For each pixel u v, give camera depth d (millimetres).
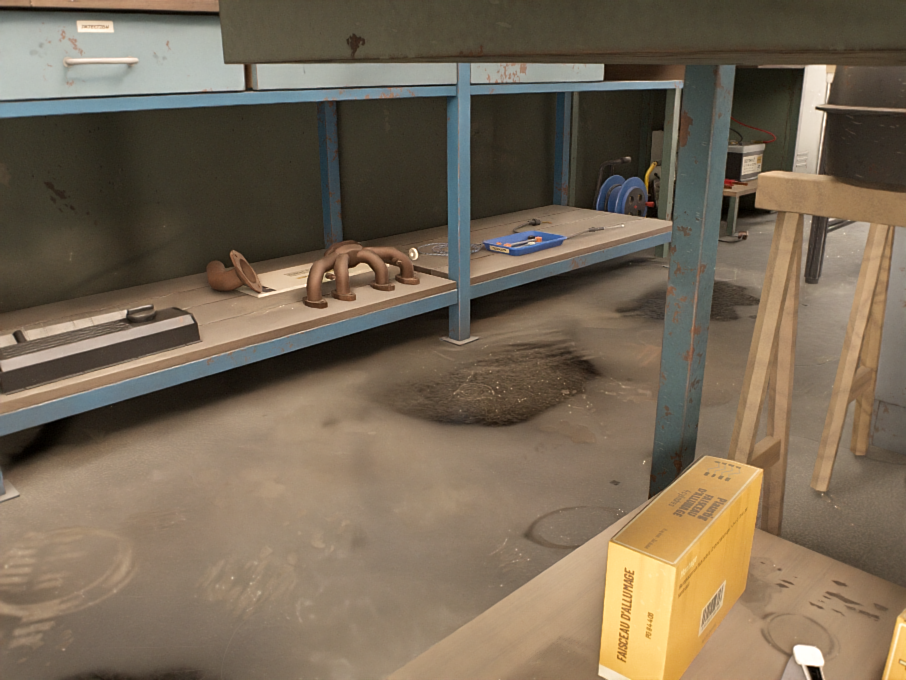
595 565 826
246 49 411
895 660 629
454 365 2007
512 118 3083
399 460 1521
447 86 1923
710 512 664
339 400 1800
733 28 225
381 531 1286
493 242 2501
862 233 3576
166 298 1982
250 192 2347
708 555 650
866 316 1290
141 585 1151
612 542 625
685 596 624
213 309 1885
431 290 2054
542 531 1282
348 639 1040
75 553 1228
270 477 1460
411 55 323
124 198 2083
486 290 2206
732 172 3782
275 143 2368
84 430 1655
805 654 679
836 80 858
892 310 1463
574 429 1645
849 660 683
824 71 4037
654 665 629
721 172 848
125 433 1642
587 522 1306
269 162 2369
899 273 1438
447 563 1201
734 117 4083
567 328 2284
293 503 1372
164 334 1604
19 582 1155
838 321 2326
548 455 1535
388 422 1686
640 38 247
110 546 1247
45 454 1551
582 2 259
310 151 2462
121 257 2115
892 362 1486
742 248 3282
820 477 1354
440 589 1140
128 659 1002
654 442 965
